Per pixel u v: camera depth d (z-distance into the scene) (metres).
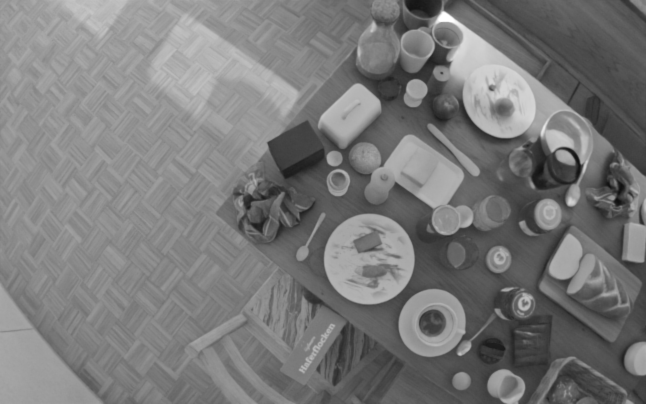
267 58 1.949
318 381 1.258
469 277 1.031
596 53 1.334
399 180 1.065
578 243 1.010
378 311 1.017
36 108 1.917
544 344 0.968
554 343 0.996
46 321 1.718
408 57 1.038
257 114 1.898
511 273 1.032
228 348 1.063
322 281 1.031
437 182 1.067
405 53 1.032
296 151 0.962
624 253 1.020
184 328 1.726
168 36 1.978
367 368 1.699
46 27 2.012
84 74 1.947
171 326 1.727
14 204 1.823
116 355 1.698
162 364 1.695
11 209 1.818
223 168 1.853
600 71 1.382
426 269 1.035
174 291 1.755
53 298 1.740
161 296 1.751
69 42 1.987
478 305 1.018
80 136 1.885
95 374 1.678
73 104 1.917
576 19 1.286
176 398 1.667
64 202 1.825
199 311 1.741
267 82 1.927
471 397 0.974
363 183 1.074
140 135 1.883
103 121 1.898
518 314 0.910
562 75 1.457
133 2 2.024
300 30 1.976
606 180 1.076
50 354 1.558
